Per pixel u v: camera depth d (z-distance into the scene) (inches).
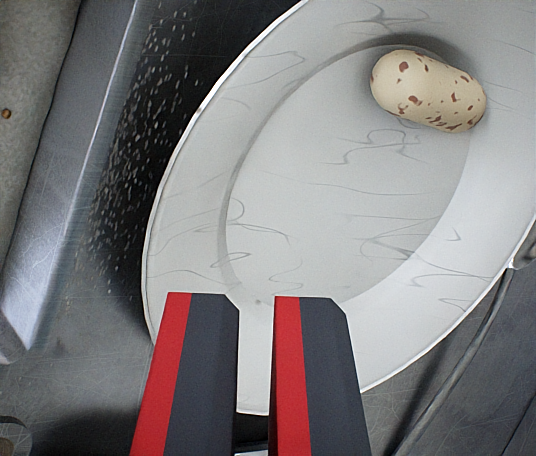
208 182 15.71
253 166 16.55
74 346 16.65
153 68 14.78
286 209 17.45
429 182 19.14
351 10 15.38
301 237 18.00
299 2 14.54
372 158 17.96
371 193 18.41
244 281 17.77
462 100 16.87
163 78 14.97
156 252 15.48
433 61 16.61
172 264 15.94
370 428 22.60
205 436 3.94
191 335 4.83
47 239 13.33
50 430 17.31
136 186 15.70
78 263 15.83
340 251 18.75
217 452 3.89
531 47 17.99
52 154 13.21
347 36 15.84
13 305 13.96
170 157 15.77
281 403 4.22
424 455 24.51
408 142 18.26
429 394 23.21
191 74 15.20
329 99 16.71
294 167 17.05
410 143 18.31
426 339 20.57
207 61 15.24
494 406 25.17
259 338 18.31
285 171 16.99
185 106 15.44
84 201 13.02
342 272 19.07
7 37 12.47
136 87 14.79
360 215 18.55
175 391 4.29
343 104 16.93
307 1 14.62
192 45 14.95
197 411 4.13
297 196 17.43
